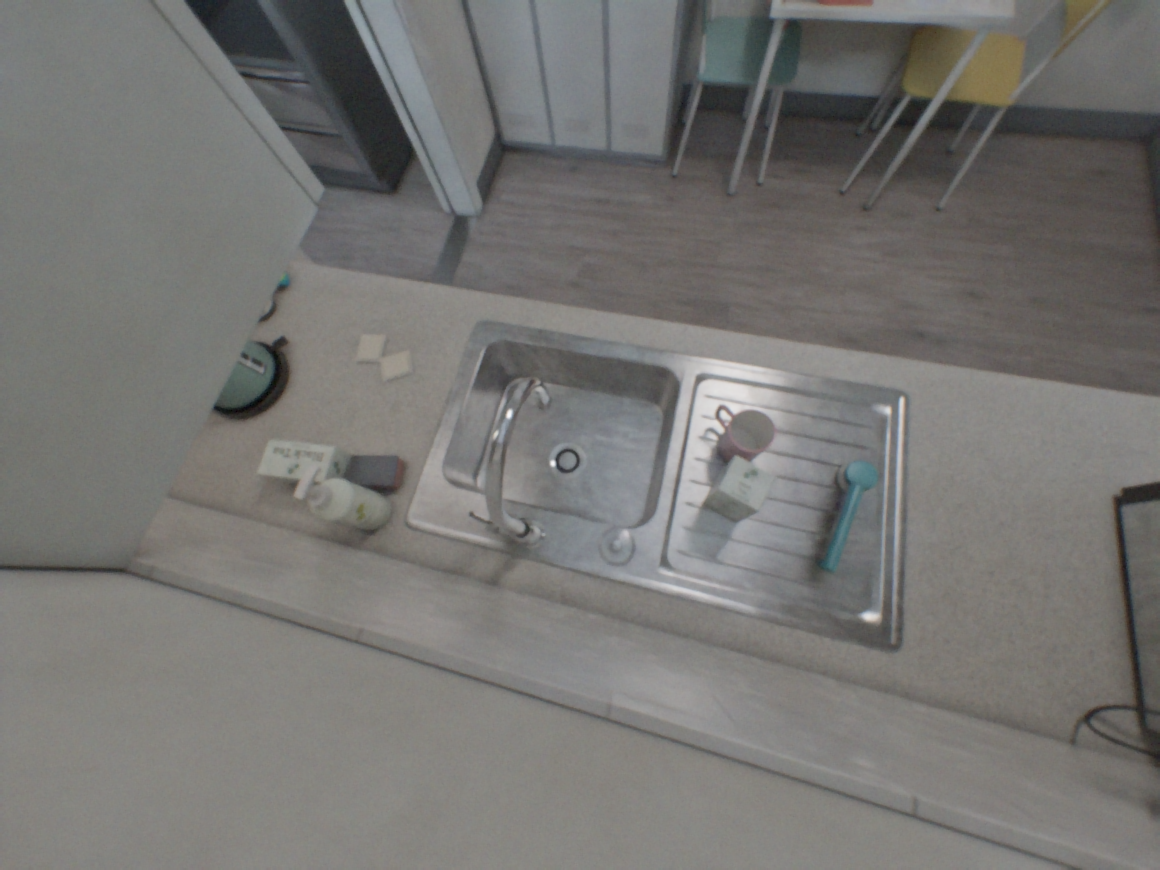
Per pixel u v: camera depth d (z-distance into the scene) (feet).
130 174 0.776
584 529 2.591
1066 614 2.247
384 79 5.441
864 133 7.145
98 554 0.847
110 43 0.720
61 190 0.698
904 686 2.211
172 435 0.931
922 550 2.399
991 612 2.278
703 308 6.404
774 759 0.701
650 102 6.346
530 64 6.261
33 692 0.407
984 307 6.011
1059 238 6.235
